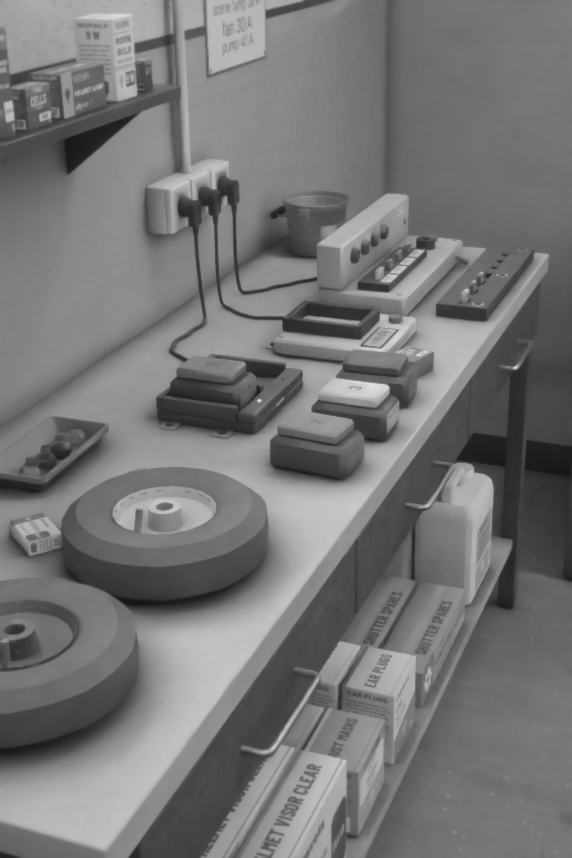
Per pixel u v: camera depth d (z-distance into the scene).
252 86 2.687
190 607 1.464
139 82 1.920
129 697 1.305
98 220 2.160
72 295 2.113
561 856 2.332
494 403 3.800
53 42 1.960
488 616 3.090
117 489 1.583
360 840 2.097
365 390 1.890
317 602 1.577
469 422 2.270
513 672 2.872
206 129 2.506
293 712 1.444
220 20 2.491
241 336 2.326
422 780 2.535
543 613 3.098
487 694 2.797
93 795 1.166
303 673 1.518
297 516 1.667
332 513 1.673
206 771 1.303
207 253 2.589
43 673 1.222
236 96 2.618
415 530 2.738
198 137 2.477
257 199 2.795
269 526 1.643
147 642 1.398
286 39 2.826
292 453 1.775
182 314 2.450
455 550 2.709
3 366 1.950
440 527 2.701
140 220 2.301
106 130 1.989
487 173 3.538
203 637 1.405
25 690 1.198
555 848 2.352
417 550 2.747
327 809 1.914
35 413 2.007
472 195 3.579
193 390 1.941
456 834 2.391
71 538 1.488
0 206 1.885
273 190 2.874
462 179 3.572
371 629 2.539
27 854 1.141
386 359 2.010
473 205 3.589
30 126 1.646
